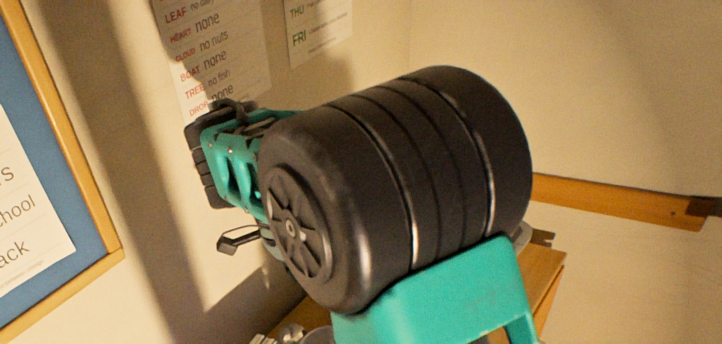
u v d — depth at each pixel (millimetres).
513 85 1009
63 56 549
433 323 200
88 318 707
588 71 906
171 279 805
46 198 578
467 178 185
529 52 955
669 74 829
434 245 192
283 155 207
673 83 832
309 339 973
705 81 802
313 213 195
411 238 188
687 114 842
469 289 202
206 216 814
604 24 851
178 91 681
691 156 872
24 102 524
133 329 781
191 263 827
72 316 685
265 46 774
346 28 913
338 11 878
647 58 837
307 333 996
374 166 180
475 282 202
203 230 820
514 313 207
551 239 1145
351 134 185
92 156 620
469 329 204
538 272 1027
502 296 205
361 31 953
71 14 539
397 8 1019
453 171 183
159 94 661
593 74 903
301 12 807
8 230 558
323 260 204
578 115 959
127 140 650
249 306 1001
